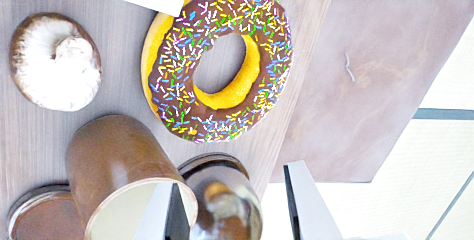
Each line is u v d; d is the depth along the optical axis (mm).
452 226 1654
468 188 1506
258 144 392
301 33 338
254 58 307
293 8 321
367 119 901
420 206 1415
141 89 303
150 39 265
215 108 309
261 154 402
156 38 262
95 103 293
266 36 289
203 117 301
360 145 946
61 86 243
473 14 871
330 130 868
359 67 817
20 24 230
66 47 232
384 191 1243
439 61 897
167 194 175
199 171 359
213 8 256
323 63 760
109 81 288
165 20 259
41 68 232
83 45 236
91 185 256
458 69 1048
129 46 280
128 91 299
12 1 234
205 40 265
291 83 365
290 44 304
